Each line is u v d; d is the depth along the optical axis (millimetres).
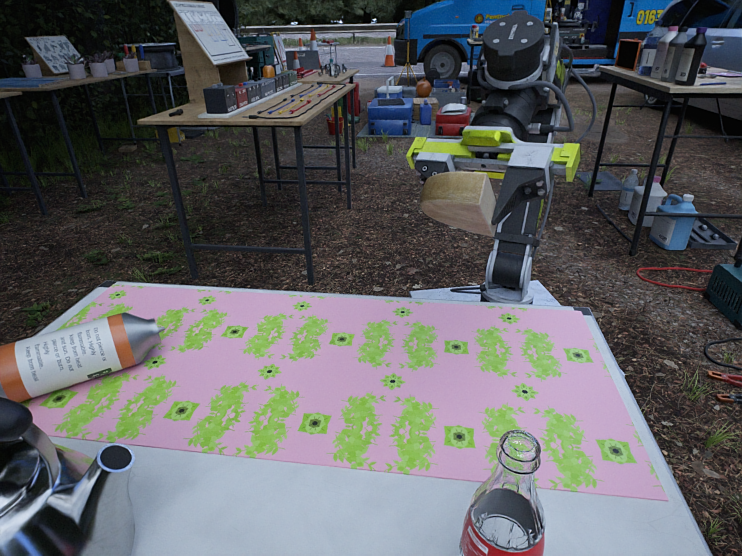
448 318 689
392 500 431
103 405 544
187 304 738
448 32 8353
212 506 429
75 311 729
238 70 2469
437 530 405
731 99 4496
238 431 505
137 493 442
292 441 492
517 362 598
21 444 357
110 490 342
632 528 403
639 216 2333
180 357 620
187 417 525
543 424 506
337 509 424
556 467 457
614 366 590
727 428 1315
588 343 630
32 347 533
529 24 490
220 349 634
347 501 431
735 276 1859
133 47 3971
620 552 385
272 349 632
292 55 9083
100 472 335
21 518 317
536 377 572
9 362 518
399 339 646
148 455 482
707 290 2030
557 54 587
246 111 2005
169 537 404
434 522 412
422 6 35978
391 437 494
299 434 500
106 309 729
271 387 566
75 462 373
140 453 484
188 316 707
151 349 637
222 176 3822
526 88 533
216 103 1877
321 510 424
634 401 537
